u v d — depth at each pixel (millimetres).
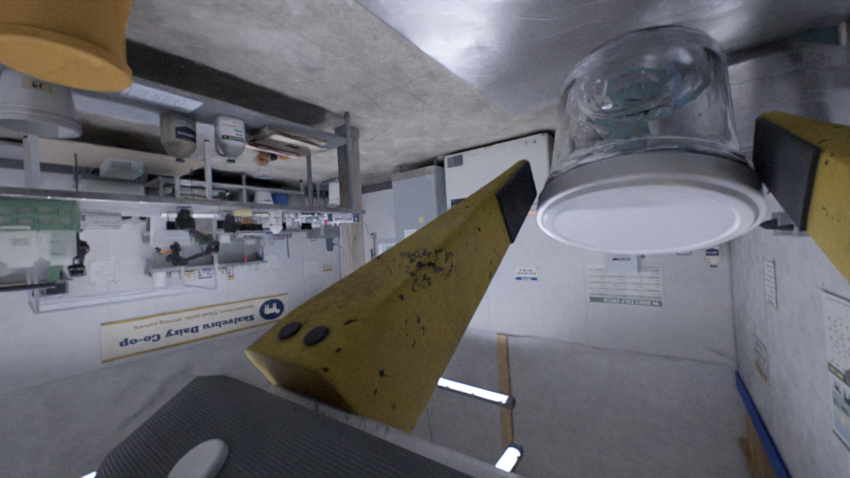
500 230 105
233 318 4635
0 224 1189
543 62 469
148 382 3822
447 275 76
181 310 4151
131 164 2806
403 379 60
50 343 3274
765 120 90
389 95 2256
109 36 1163
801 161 69
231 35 1548
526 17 371
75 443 3354
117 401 3608
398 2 338
